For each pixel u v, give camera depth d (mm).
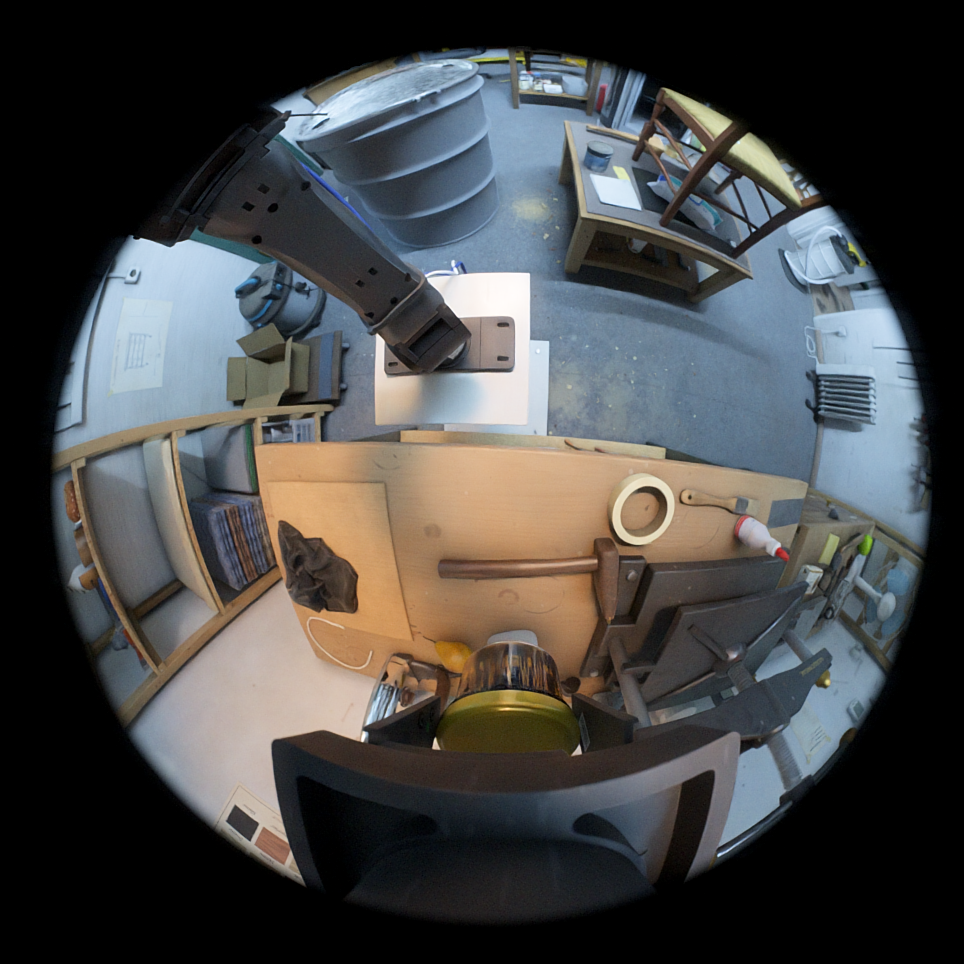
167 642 338
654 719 429
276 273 659
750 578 329
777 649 419
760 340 868
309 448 394
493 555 411
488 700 88
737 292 812
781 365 874
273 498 427
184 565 522
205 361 694
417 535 415
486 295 318
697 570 335
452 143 348
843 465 673
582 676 450
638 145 283
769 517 341
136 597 328
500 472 375
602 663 435
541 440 993
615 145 354
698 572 334
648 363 1034
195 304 502
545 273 969
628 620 382
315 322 1059
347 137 196
